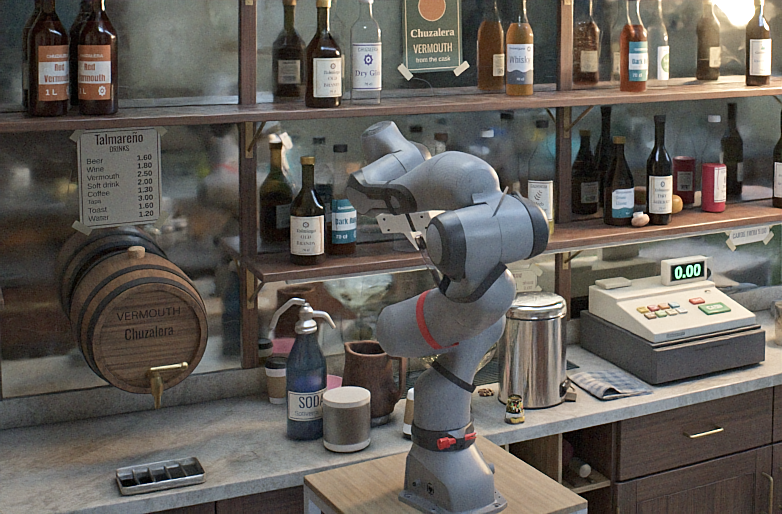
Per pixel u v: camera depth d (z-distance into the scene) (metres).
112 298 2.322
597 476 2.834
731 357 3.024
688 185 3.485
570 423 2.700
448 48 3.084
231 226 2.801
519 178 3.197
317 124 2.908
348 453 2.468
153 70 2.705
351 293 2.957
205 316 2.418
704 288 3.243
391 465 2.308
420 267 2.829
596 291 3.188
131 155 2.680
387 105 2.803
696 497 2.914
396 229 2.433
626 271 3.378
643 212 3.405
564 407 2.767
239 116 2.596
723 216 3.352
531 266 3.218
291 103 2.827
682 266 3.238
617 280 3.228
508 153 3.179
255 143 2.815
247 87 2.804
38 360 2.578
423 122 3.052
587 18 3.299
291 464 2.401
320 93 2.719
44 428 2.549
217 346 2.785
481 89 3.135
